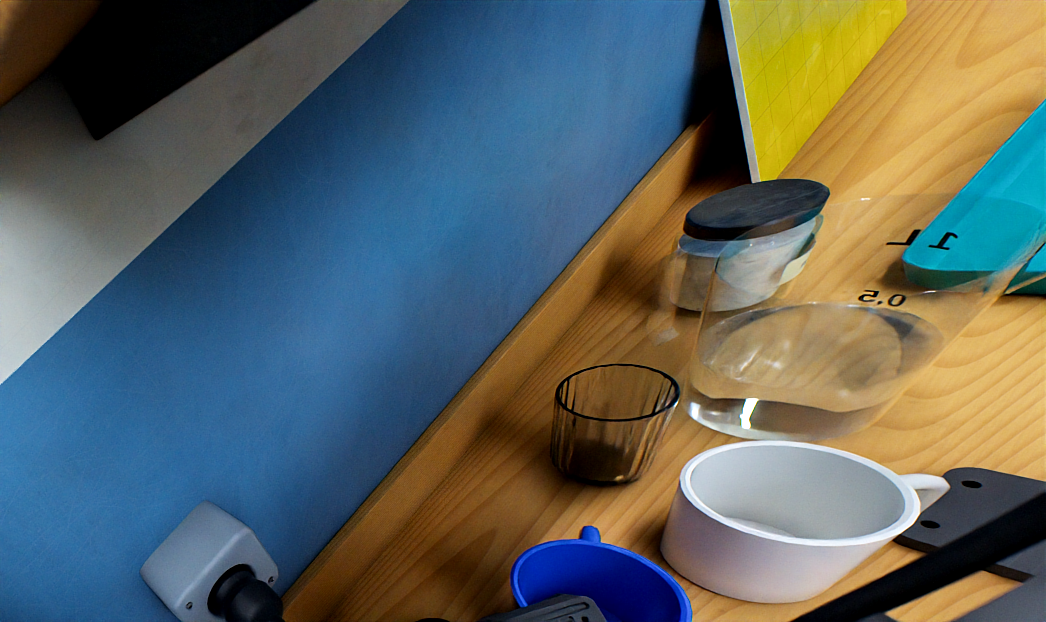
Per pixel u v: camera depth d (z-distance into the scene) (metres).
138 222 0.204
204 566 0.260
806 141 0.481
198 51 0.118
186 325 0.238
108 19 0.131
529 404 0.462
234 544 0.262
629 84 0.392
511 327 0.443
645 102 0.420
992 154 0.381
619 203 0.471
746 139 0.449
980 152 0.386
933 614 0.254
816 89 0.470
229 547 0.261
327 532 0.399
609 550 0.286
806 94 0.465
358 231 0.281
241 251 0.240
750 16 0.414
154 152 0.196
